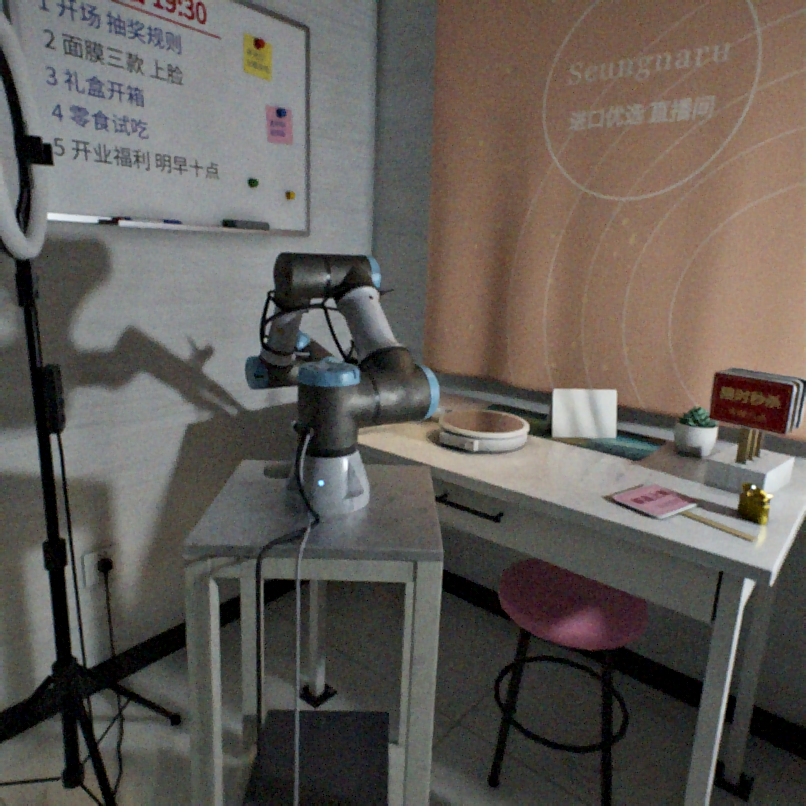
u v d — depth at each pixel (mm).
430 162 1909
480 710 1610
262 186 1709
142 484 1607
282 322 1049
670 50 1386
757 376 1106
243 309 1749
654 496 1076
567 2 1508
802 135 1264
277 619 1954
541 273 1655
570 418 1416
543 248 1640
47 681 1108
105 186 1390
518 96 1622
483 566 2033
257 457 1889
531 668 1779
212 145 1572
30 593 1443
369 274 1048
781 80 1271
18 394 1343
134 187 1440
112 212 1412
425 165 1922
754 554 897
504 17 1615
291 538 808
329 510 879
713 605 941
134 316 1507
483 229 1760
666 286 1468
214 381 1718
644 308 1507
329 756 1047
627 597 1329
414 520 877
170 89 1465
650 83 1421
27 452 1378
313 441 876
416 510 911
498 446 1280
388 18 1923
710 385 1439
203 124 1544
